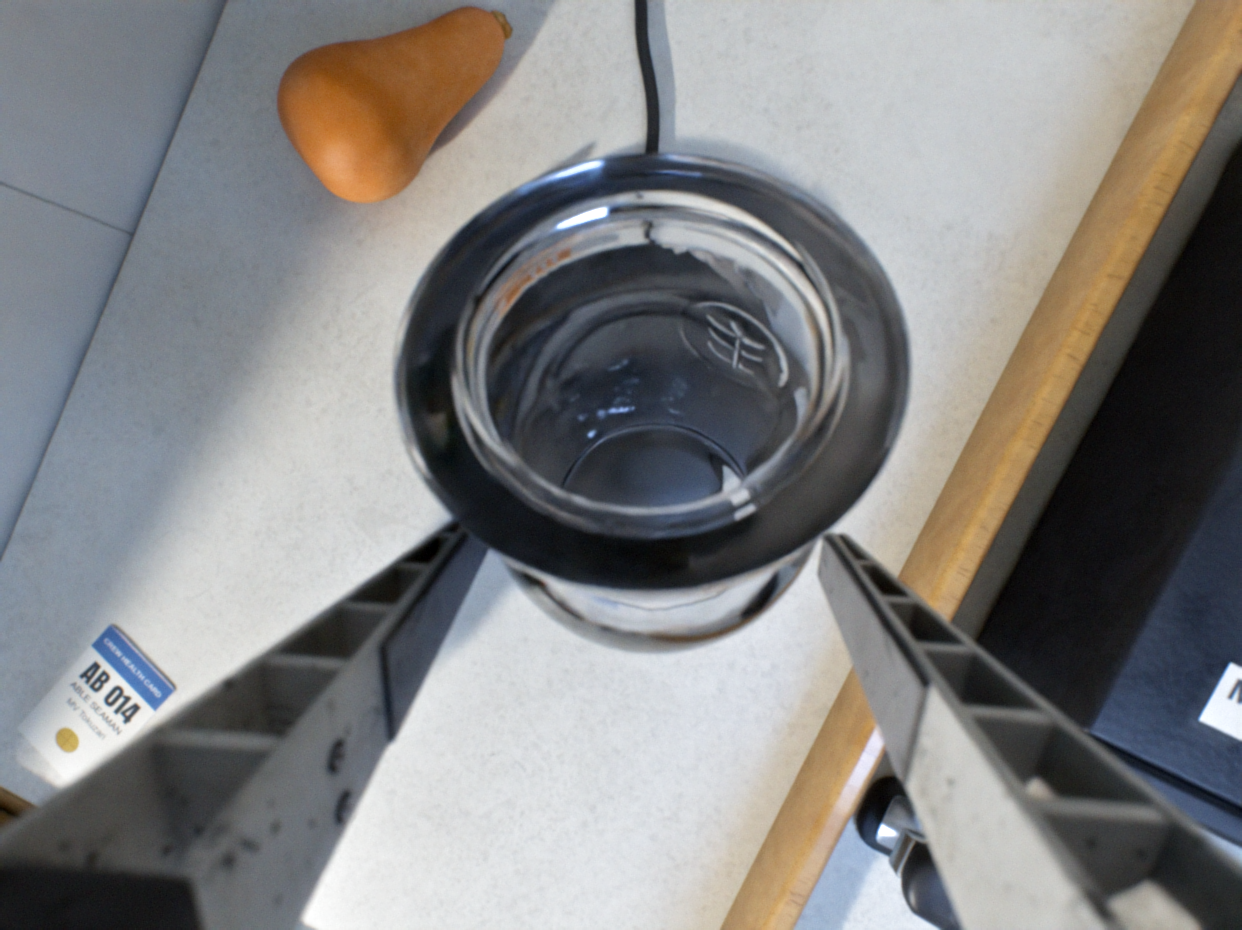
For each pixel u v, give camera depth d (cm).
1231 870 5.8
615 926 34.7
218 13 35.8
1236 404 23.0
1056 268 31.2
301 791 6.8
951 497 30.6
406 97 29.7
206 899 5.4
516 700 34.9
